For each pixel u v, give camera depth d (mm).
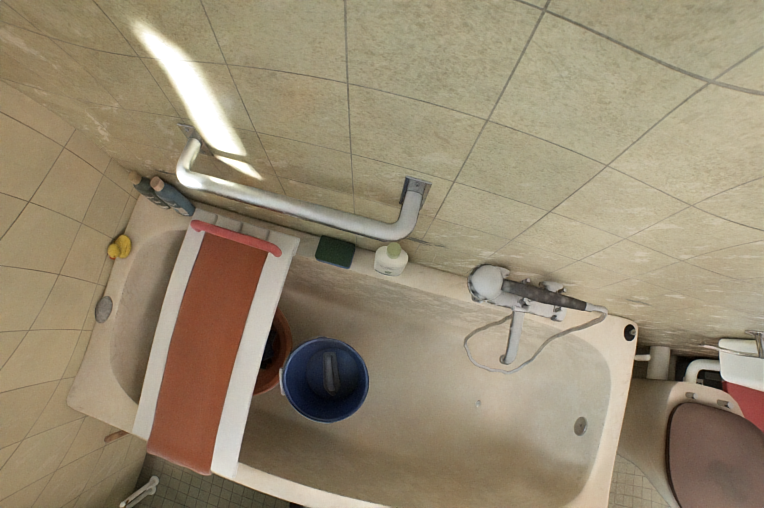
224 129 506
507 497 888
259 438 991
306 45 304
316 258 915
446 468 1115
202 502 1161
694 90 212
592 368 978
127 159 768
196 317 834
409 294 1023
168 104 459
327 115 415
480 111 337
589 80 248
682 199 341
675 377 1438
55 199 638
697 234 396
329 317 1325
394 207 638
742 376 802
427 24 251
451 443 1214
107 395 780
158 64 363
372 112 388
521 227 569
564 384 1110
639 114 257
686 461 930
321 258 914
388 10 246
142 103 468
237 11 268
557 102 288
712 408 993
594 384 963
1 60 443
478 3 217
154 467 1182
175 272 871
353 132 438
